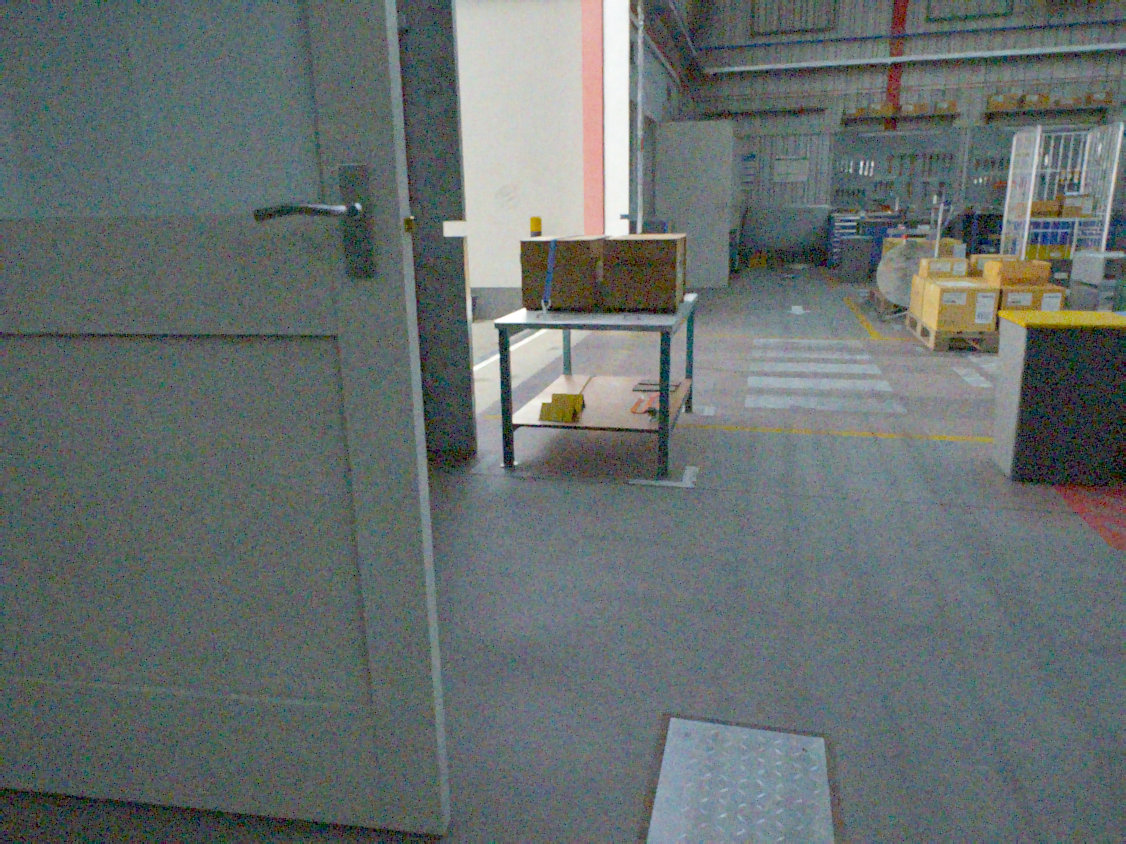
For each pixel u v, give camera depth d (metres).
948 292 5.520
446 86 3.079
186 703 1.336
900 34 12.557
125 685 1.360
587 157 6.872
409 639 1.233
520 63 6.999
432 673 1.243
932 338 5.646
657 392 3.727
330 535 1.223
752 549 2.424
